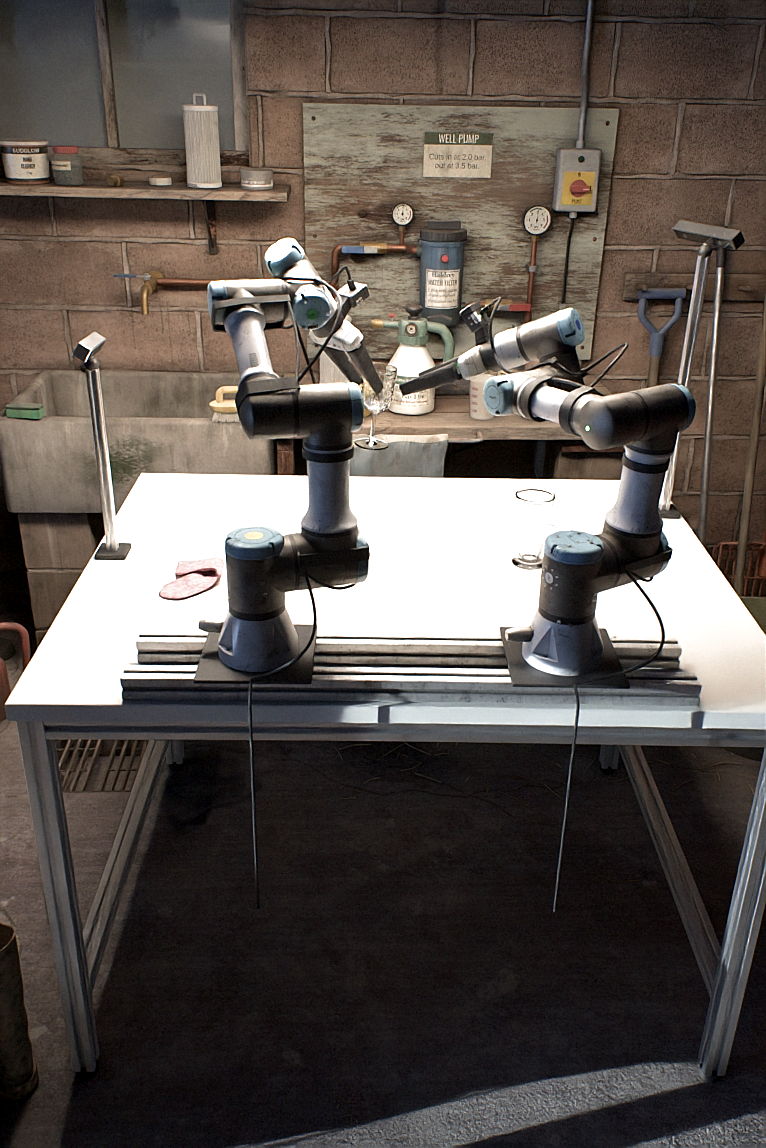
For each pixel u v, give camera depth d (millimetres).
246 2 2822
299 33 2855
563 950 2268
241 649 1573
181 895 2395
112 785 2755
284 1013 2105
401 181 3013
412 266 3121
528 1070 1998
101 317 3179
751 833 1745
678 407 1491
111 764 2857
